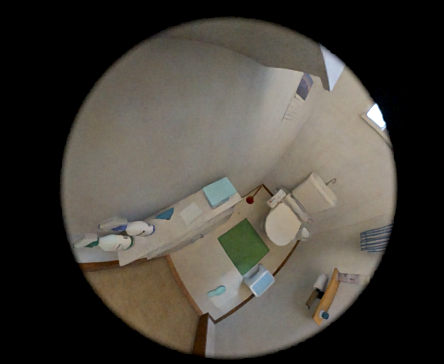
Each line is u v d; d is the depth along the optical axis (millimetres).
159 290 395
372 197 257
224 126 260
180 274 714
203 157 319
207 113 196
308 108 412
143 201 274
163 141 185
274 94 230
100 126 62
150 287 349
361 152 278
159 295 357
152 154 188
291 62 71
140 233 232
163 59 56
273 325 234
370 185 265
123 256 211
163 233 319
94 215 133
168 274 628
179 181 335
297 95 268
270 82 182
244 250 966
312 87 249
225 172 501
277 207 852
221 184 422
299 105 340
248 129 329
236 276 788
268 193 1492
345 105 239
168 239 310
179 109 150
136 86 66
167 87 100
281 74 163
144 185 234
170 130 176
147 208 315
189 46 54
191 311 455
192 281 695
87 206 103
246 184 945
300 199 813
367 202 301
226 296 643
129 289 207
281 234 696
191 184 399
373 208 251
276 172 1180
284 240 668
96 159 86
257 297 589
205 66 98
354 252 262
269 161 813
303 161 781
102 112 52
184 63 78
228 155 397
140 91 76
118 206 199
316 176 662
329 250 495
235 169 542
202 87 135
